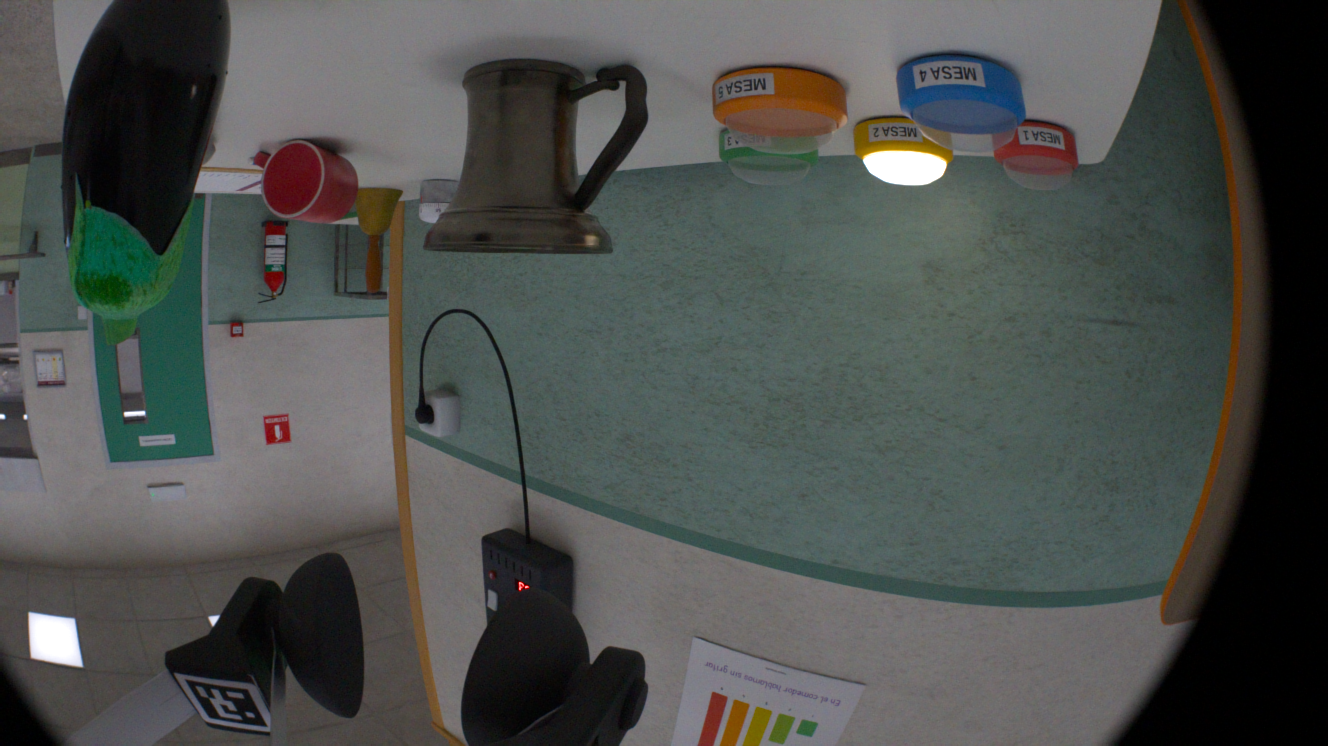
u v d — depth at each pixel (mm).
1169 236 295
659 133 547
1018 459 469
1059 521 413
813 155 485
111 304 150
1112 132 247
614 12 270
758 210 701
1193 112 204
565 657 89
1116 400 370
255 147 544
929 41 240
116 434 2622
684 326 781
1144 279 337
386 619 2985
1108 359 383
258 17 231
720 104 357
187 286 3075
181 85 149
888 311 591
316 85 365
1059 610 376
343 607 115
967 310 523
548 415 960
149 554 2703
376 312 4192
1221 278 202
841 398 632
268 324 3554
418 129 532
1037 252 456
